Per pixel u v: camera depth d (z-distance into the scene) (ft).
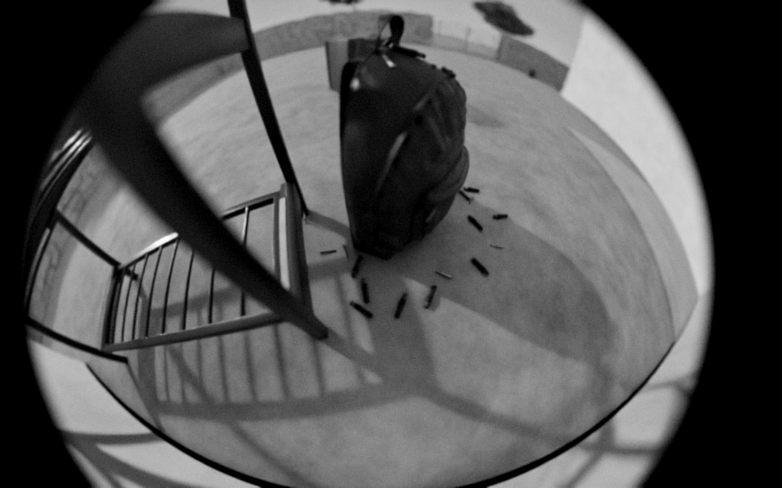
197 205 0.279
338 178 1.996
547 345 1.208
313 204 1.848
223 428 1.028
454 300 1.416
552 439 0.861
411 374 1.218
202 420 1.034
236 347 1.304
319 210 1.811
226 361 1.256
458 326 1.335
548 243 1.610
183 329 0.982
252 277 0.483
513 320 1.322
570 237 1.645
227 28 0.255
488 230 1.673
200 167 2.462
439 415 1.089
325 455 0.994
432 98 0.647
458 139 0.850
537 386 1.085
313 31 13.246
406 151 0.760
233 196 2.003
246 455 0.952
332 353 1.292
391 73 0.610
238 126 3.038
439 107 0.685
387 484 0.891
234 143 2.662
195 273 1.588
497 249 1.587
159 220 0.234
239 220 1.826
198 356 1.260
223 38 0.262
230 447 0.966
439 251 1.590
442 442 1.005
